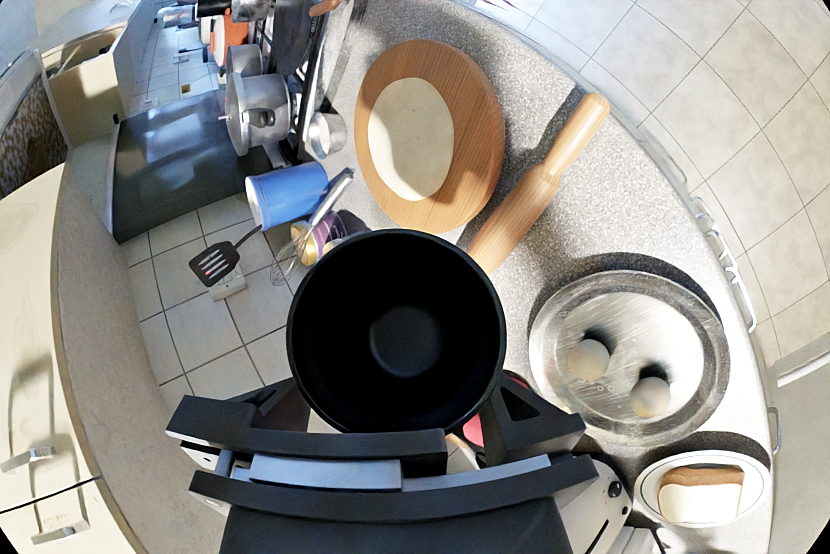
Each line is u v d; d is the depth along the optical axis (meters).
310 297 0.118
